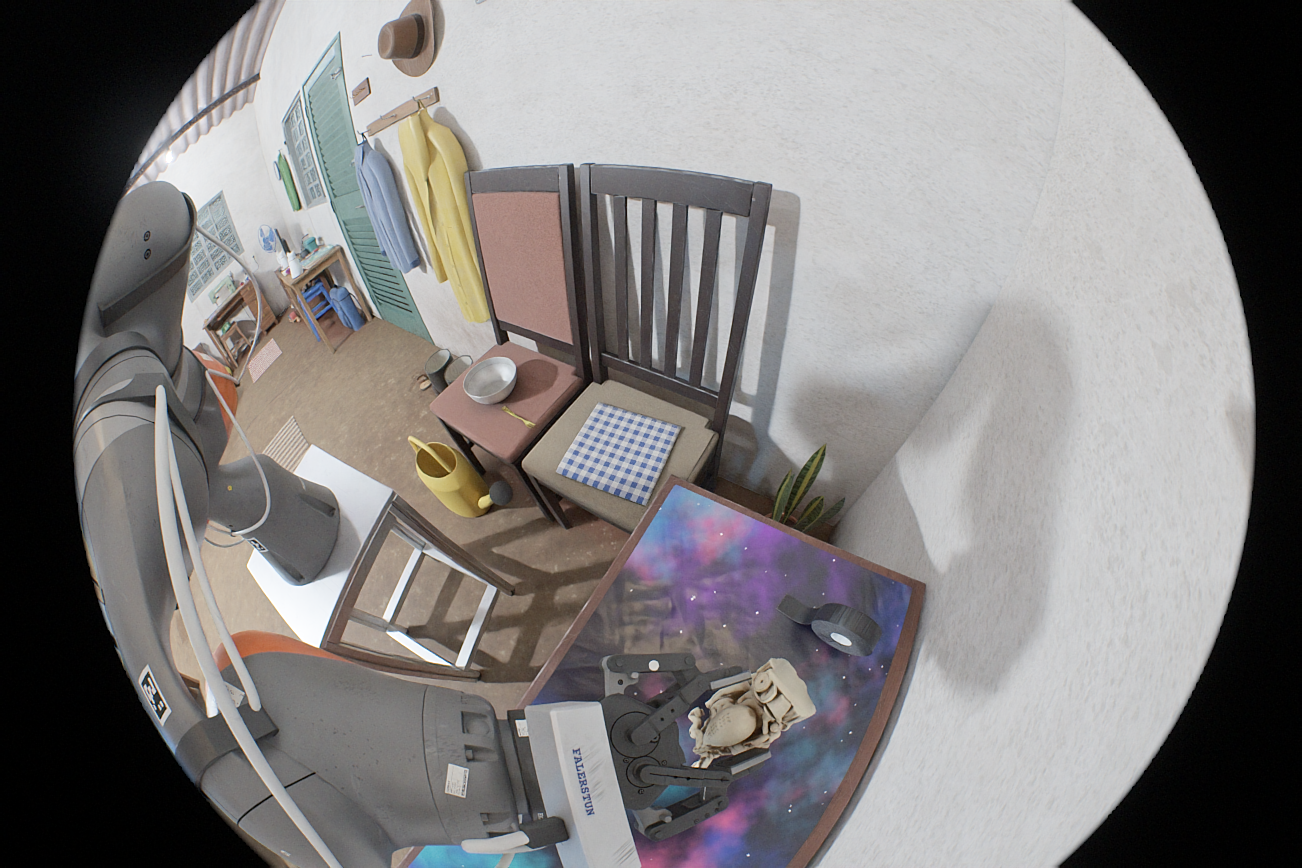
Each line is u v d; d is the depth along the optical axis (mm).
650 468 934
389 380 1848
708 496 517
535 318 1091
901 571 563
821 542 467
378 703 102
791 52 368
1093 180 139
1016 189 325
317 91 702
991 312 501
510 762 118
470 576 1082
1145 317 103
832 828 235
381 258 1645
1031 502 272
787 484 858
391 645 971
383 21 393
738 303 744
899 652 359
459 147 778
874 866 120
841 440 988
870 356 757
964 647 278
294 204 1670
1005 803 70
